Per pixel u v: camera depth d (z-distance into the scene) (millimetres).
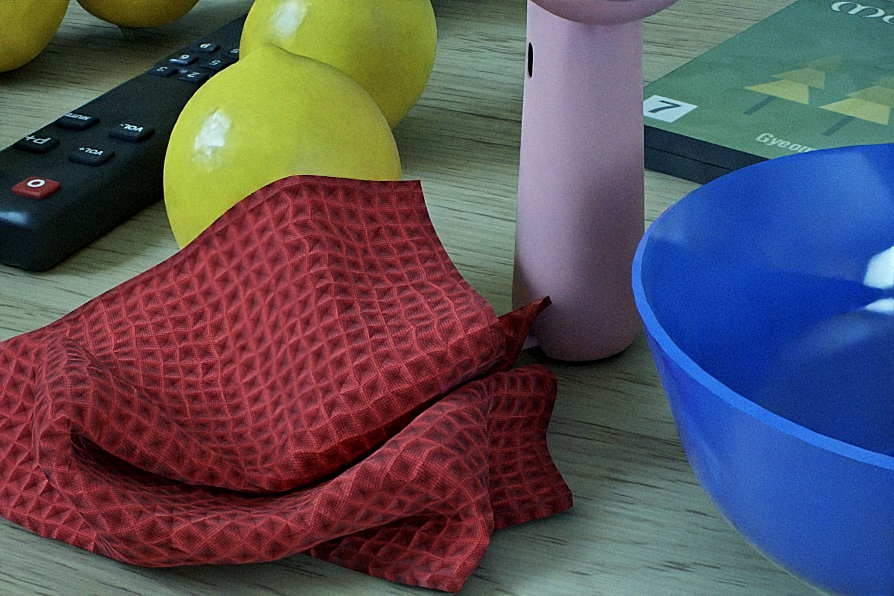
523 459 425
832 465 314
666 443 434
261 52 450
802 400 417
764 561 393
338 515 382
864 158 419
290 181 434
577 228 441
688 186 558
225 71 454
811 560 340
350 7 539
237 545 379
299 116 440
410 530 397
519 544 401
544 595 385
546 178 438
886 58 609
